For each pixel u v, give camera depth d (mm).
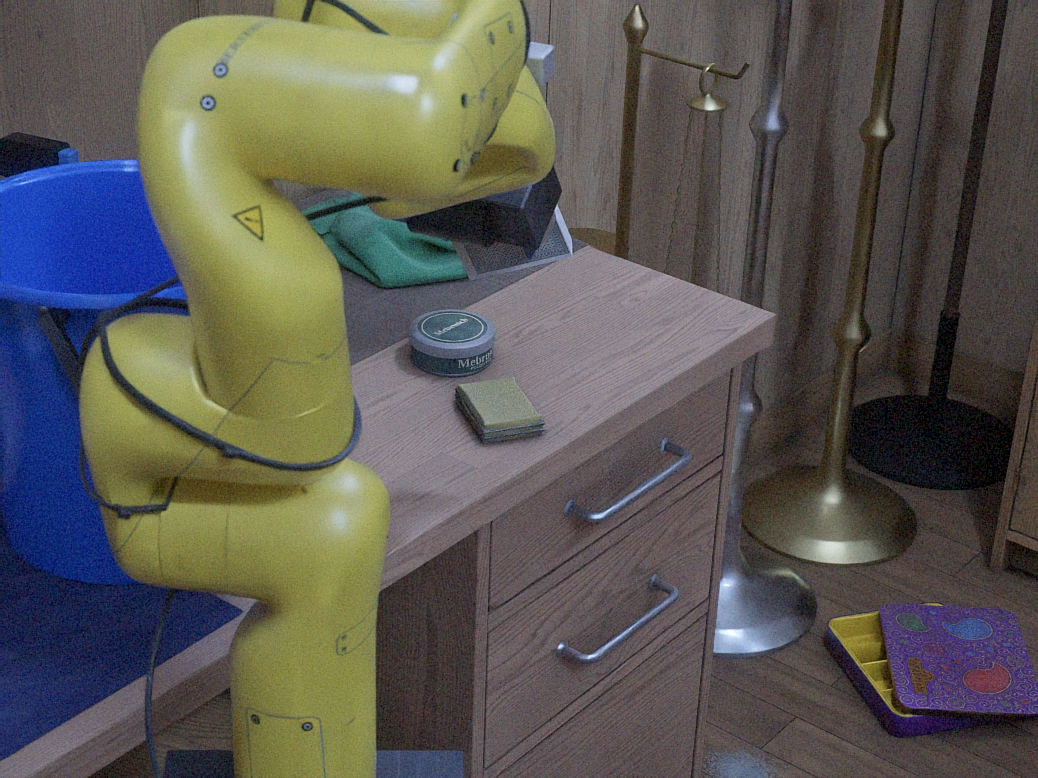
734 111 2982
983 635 2904
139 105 1016
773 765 2704
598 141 2714
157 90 1006
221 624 1518
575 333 1972
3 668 1460
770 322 2020
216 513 1176
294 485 1178
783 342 3378
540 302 2031
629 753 2180
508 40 1078
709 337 1974
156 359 1104
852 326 3071
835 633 2919
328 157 1004
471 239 1518
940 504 3319
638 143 2797
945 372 3412
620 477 1954
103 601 1539
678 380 1906
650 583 2078
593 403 1847
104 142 1996
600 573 1987
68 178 1619
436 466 1737
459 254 1621
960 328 3620
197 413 1096
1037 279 3480
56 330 1405
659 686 2183
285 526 1170
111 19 1949
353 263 2069
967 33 3392
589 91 2656
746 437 2892
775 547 3169
